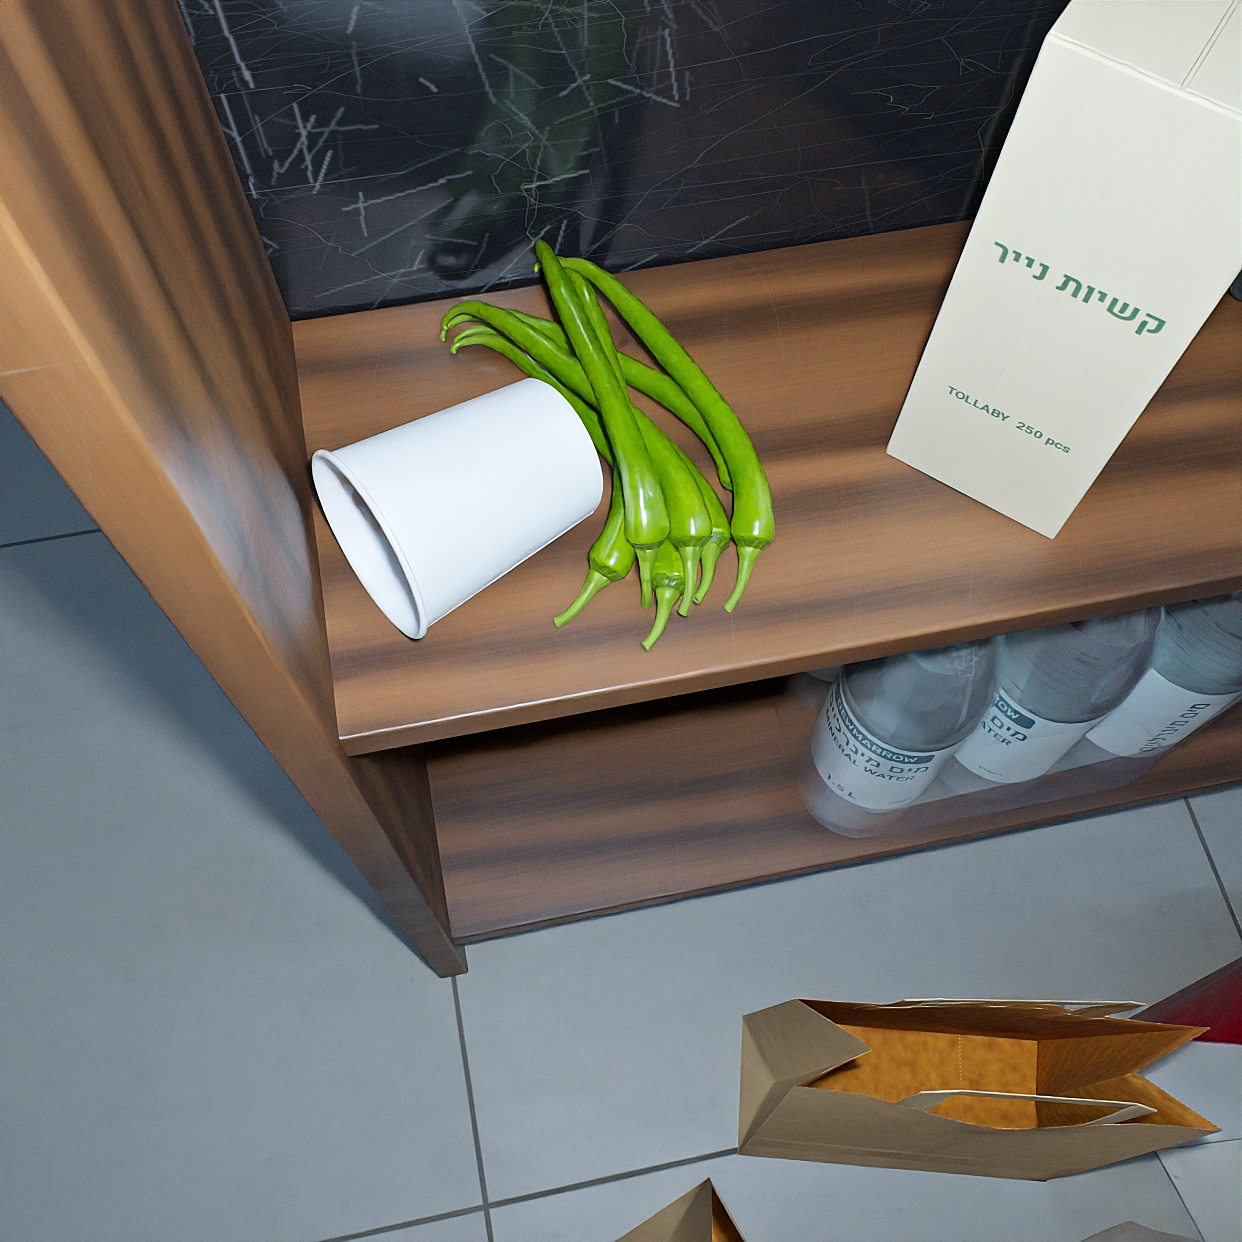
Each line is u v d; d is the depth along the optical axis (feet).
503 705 1.589
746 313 1.860
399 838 2.047
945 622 1.649
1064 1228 2.824
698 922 3.103
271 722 1.382
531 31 1.477
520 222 1.760
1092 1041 2.630
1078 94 1.150
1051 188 1.249
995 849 3.194
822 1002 2.199
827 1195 2.845
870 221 1.911
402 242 1.748
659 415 1.780
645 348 1.830
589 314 1.728
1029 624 1.694
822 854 2.814
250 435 1.317
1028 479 1.628
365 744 1.593
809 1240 2.805
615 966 3.054
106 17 0.997
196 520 0.996
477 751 2.904
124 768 3.247
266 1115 2.897
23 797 3.209
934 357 1.543
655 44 1.531
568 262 1.759
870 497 1.729
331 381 1.796
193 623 1.137
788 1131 2.505
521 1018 2.998
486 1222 2.810
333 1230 2.798
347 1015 2.994
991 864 3.177
